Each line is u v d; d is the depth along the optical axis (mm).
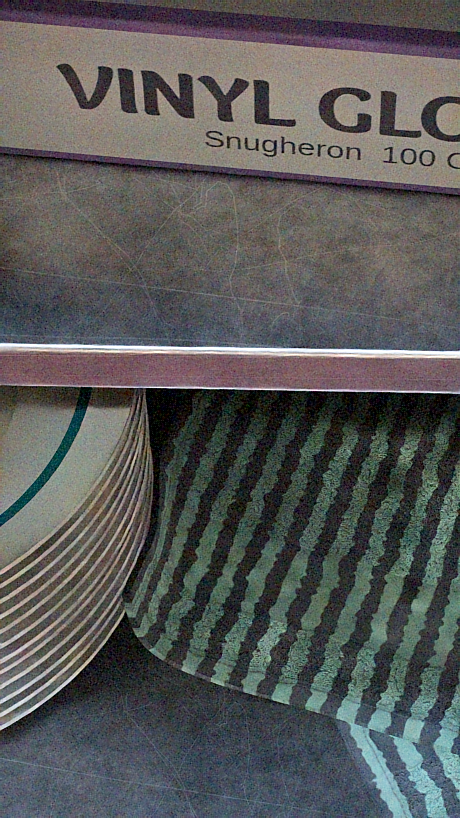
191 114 636
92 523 843
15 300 626
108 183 655
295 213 646
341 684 922
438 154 635
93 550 859
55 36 618
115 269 633
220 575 960
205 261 634
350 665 927
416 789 894
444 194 649
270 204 648
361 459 996
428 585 952
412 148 635
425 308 622
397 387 624
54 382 628
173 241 640
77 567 853
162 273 632
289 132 637
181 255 636
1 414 877
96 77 629
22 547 815
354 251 636
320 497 983
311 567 959
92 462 839
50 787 903
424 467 986
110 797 899
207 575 961
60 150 658
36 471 842
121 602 929
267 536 969
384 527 972
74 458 842
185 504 977
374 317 620
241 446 1002
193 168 656
